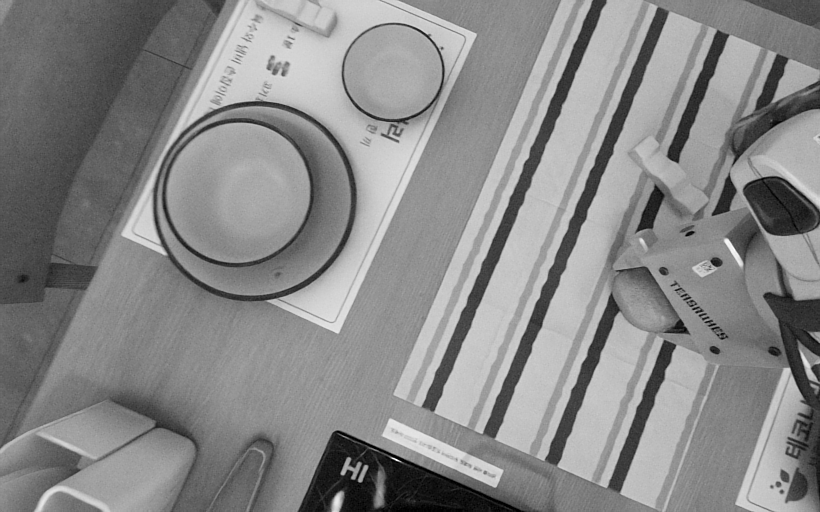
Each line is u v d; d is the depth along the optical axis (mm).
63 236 1108
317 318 365
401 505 354
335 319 364
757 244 238
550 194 369
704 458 355
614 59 377
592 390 359
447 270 366
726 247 242
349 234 346
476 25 382
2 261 378
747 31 380
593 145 373
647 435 356
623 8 380
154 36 1143
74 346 365
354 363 362
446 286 365
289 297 366
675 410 357
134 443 321
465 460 356
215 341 364
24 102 355
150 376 363
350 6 383
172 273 368
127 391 362
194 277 344
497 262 366
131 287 368
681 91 375
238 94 378
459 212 370
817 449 332
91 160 1121
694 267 265
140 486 284
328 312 365
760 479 354
